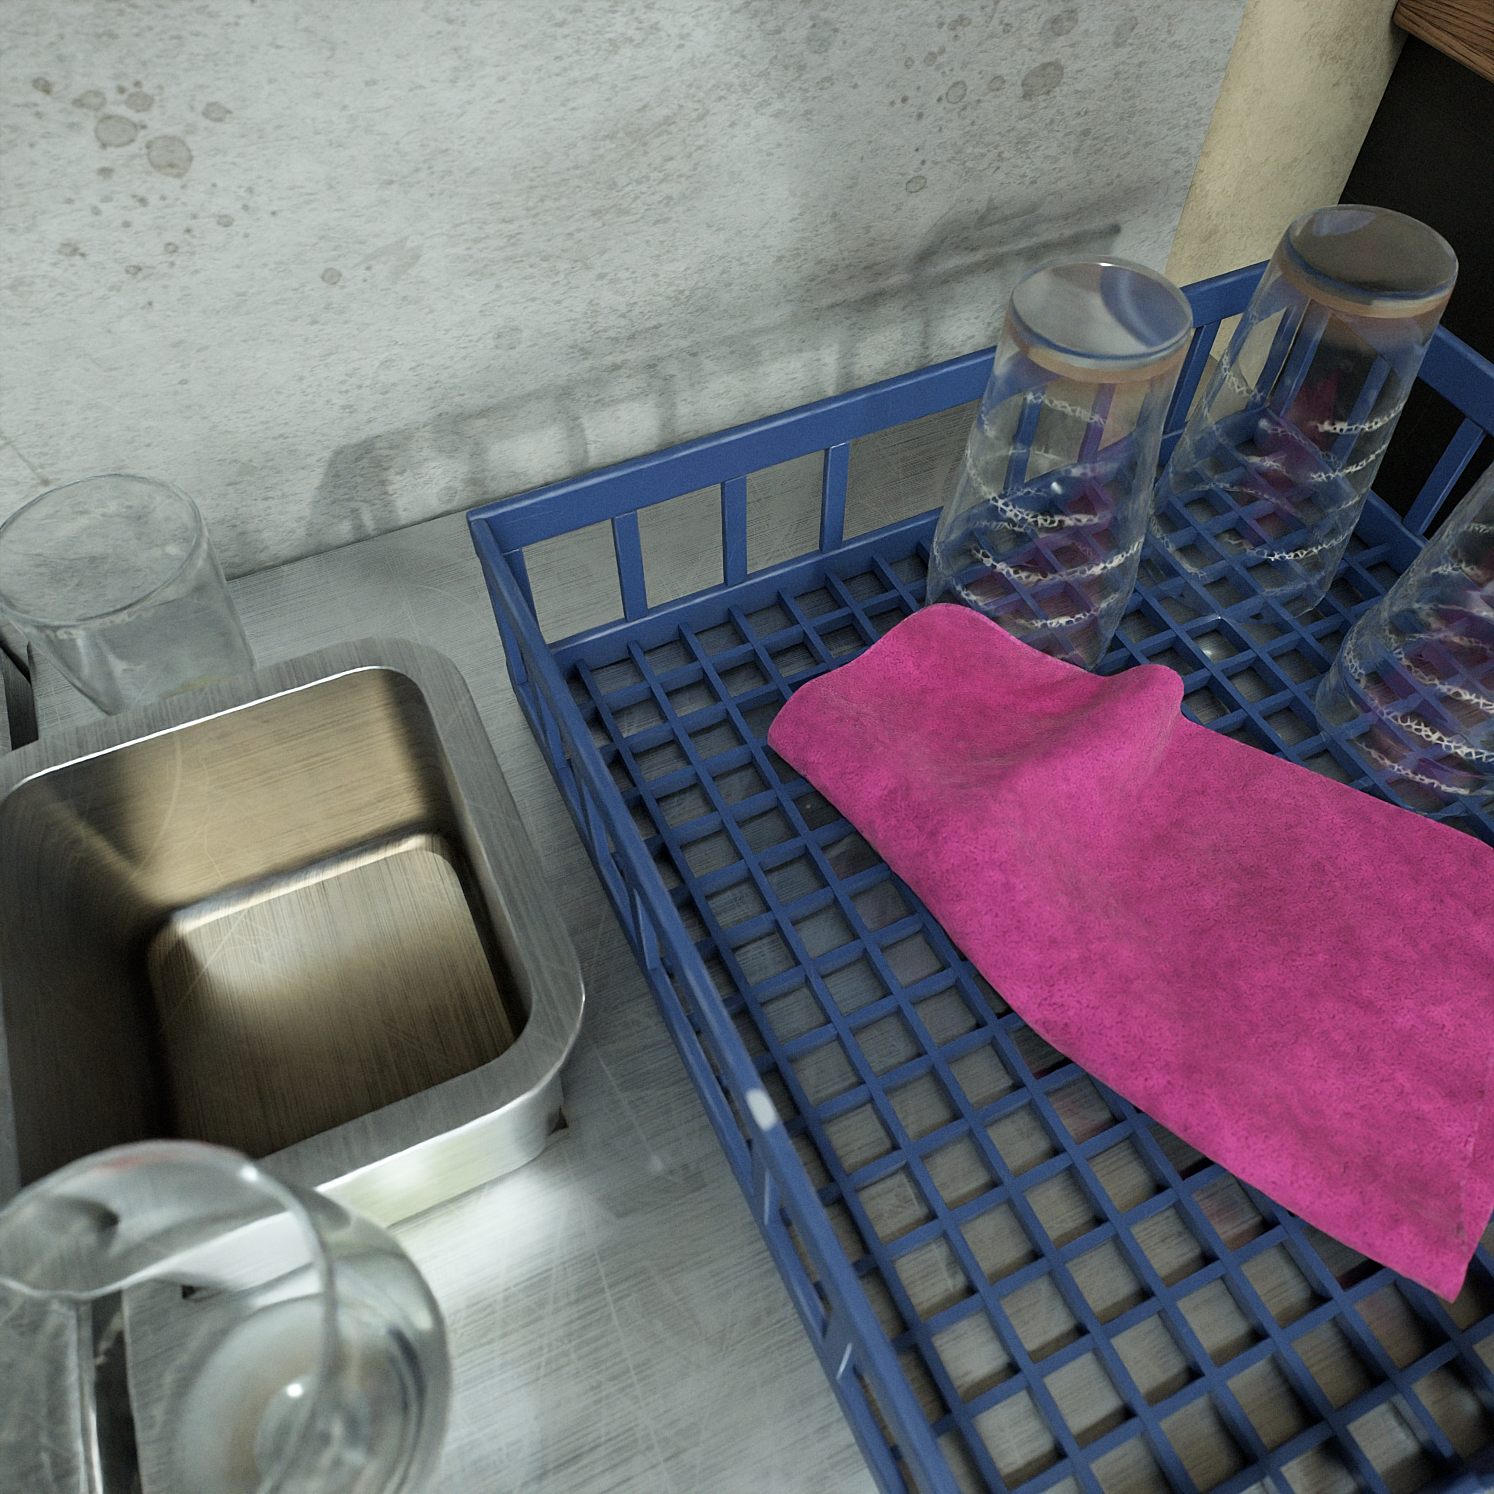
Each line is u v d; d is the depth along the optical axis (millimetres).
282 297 467
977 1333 368
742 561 510
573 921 450
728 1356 364
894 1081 404
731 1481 346
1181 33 551
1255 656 512
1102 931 416
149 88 395
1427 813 478
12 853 368
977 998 420
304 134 426
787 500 582
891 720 477
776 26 468
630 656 519
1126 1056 389
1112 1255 381
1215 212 655
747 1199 384
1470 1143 387
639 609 504
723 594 519
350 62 414
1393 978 420
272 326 474
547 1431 353
